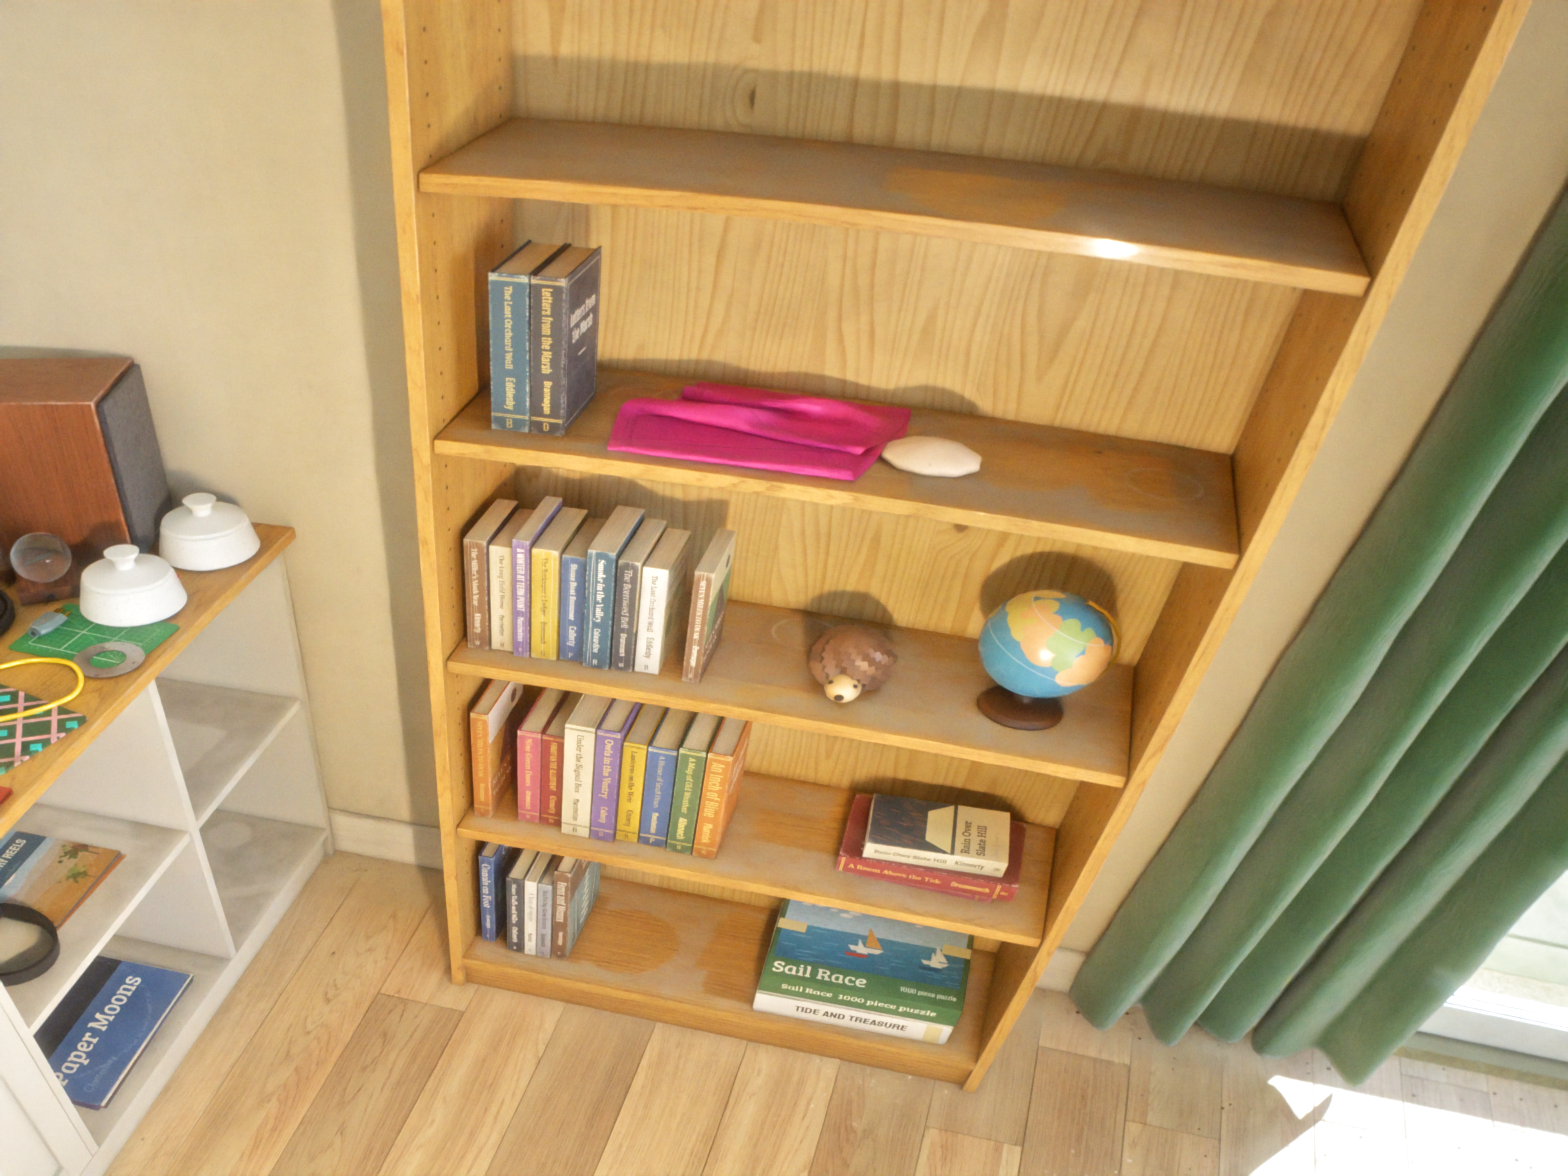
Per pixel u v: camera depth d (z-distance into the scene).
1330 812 1.671
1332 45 1.053
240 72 1.377
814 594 1.753
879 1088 2.157
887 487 1.341
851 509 1.628
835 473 1.344
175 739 2.126
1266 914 1.846
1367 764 1.586
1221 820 1.752
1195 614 1.405
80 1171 1.949
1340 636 1.465
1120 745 1.575
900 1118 2.116
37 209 1.589
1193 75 1.111
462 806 1.976
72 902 1.861
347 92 1.368
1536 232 1.141
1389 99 1.058
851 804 2.007
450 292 1.335
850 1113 2.124
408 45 1.066
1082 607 1.470
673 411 1.435
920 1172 2.045
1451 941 1.804
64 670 1.682
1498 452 1.205
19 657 1.705
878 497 1.327
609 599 1.583
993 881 1.809
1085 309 1.333
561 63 1.267
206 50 1.363
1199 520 1.304
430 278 1.277
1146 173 1.199
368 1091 2.162
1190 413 1.392
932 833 1.830
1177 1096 2.138
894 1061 2.157
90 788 1.950
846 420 1.429
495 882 2.143
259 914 2.323
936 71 1.177
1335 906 1.831
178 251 1.594
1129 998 2.101
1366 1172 2.027
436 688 1.733
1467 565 1.363
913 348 1.428
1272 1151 2.059
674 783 1.829
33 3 1.359
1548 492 1.237
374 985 2.319
